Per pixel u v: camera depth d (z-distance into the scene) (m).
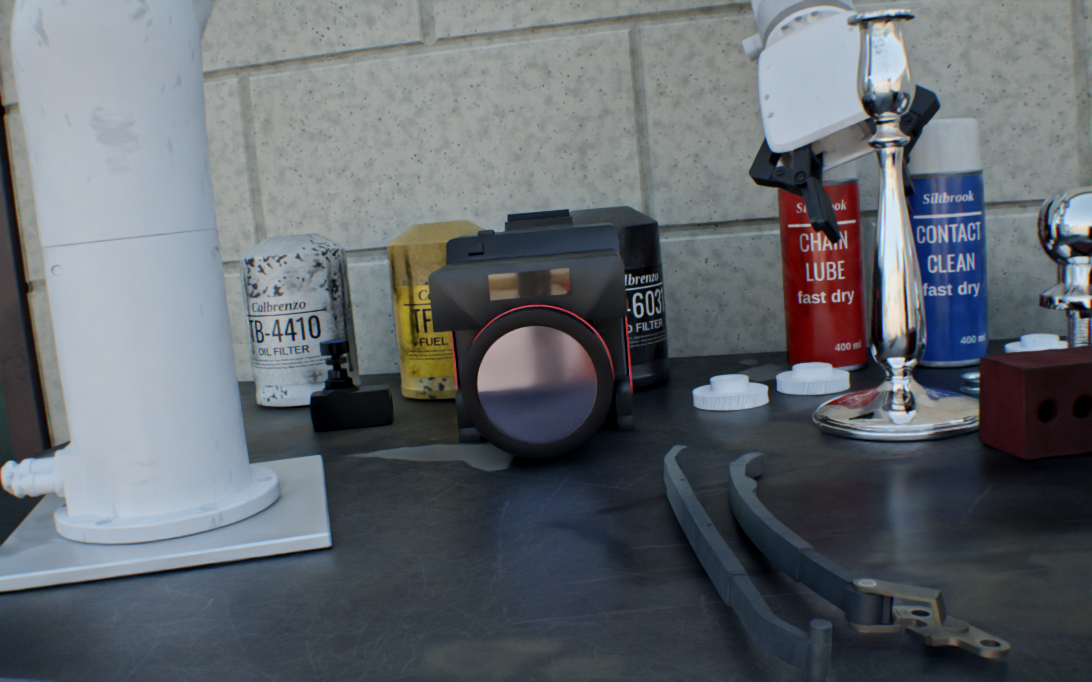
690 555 0.460
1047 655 0.330
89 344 0.517
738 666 0.349
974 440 0.601
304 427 0.818
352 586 0.459
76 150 0.500
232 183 1.059
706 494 0.549
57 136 0.499
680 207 0.975
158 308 0.521
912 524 0.471
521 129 0.992
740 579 0.378
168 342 0.525
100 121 0.498
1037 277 0.923
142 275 0.515
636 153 0.975
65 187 0.505
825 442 0.631
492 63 0.986
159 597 0.462
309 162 1.038
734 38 0.940
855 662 0.342
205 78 1.050
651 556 0.464
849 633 0.365
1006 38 0.893
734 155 0.958
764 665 0.348
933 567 0.417
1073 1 0.878
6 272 1.116
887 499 0.510
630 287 0.831
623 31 0.958
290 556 0.507
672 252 0.985
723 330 0.988
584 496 0.566
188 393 0.533
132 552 0.503
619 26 0.961
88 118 0.496
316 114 1.029
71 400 0.533
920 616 0.361
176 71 0.514
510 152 0.998
